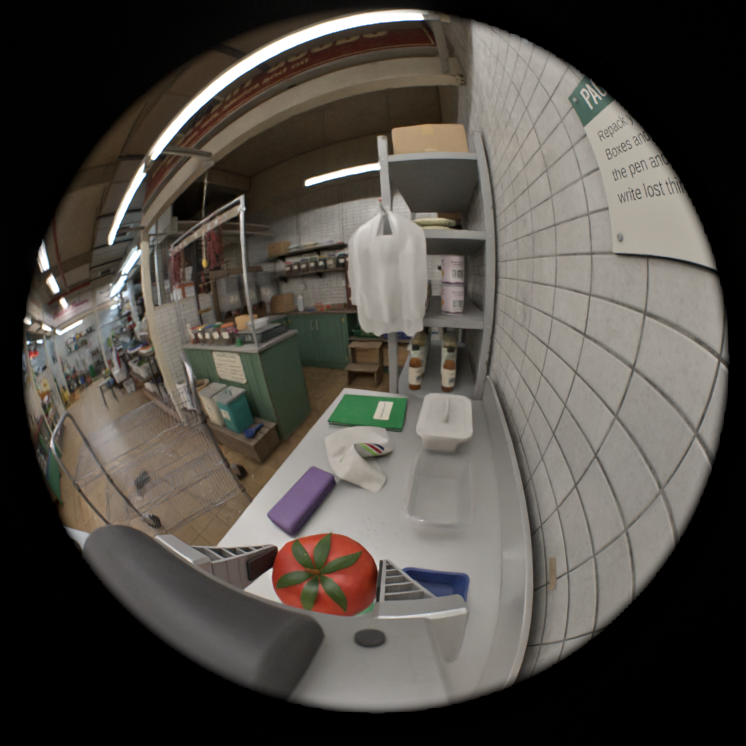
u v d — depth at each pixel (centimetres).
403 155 52.7
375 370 245.2
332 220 262.3
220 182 205.5
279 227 284.8
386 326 73.5
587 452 15.1
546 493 21.4
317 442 54.1
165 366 155.5
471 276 121.2
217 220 110.8
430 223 67.7
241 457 149.4
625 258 9.1
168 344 158.0
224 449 155.5
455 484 39.3
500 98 17.3
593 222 12.5
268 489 38.9
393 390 87.4
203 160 61.8
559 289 24.3
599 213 10.9
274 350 157.7
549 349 28.7
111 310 401.0
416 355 96.9
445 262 71.9
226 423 147.1
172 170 63.6
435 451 49.1
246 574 5.5
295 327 299.1
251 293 244.4
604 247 12.0
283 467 45.4
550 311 28.0
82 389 222.0
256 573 6.0
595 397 15.7
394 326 73.2
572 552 10.0
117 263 195.4
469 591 17.8
